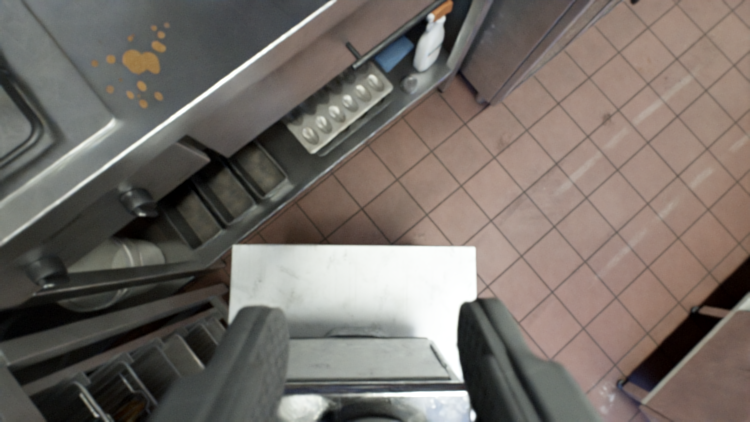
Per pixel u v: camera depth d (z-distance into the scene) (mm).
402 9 522
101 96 364
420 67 1105
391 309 533
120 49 370
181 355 835
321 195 1267
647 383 1250
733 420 876
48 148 349
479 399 75
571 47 1380
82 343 593
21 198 348
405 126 1311
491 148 1318
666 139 1356
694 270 1304
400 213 1274
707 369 1031
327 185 1272
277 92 472
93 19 372
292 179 1077
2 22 361
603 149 1339
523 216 1295
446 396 293
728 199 1342
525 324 1252
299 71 467
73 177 353
